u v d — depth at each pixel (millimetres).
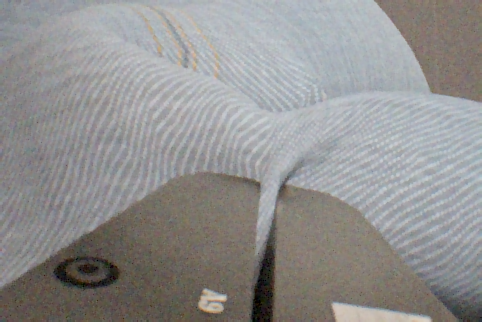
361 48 291
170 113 180
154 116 180
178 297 126
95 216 188
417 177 181
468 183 184
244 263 139
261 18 259
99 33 195
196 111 179
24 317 115
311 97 239
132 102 182
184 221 149
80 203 190
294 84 236
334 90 257
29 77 202
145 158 182
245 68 231
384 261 151
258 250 160
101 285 125
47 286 123
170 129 179
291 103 234
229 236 147
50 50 200
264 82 232
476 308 187
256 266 159
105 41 192
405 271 149
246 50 236
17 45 222
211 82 183
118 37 197
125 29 213
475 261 180
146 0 292
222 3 266
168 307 123
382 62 305
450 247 180
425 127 189
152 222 146
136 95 182
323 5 291
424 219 179
